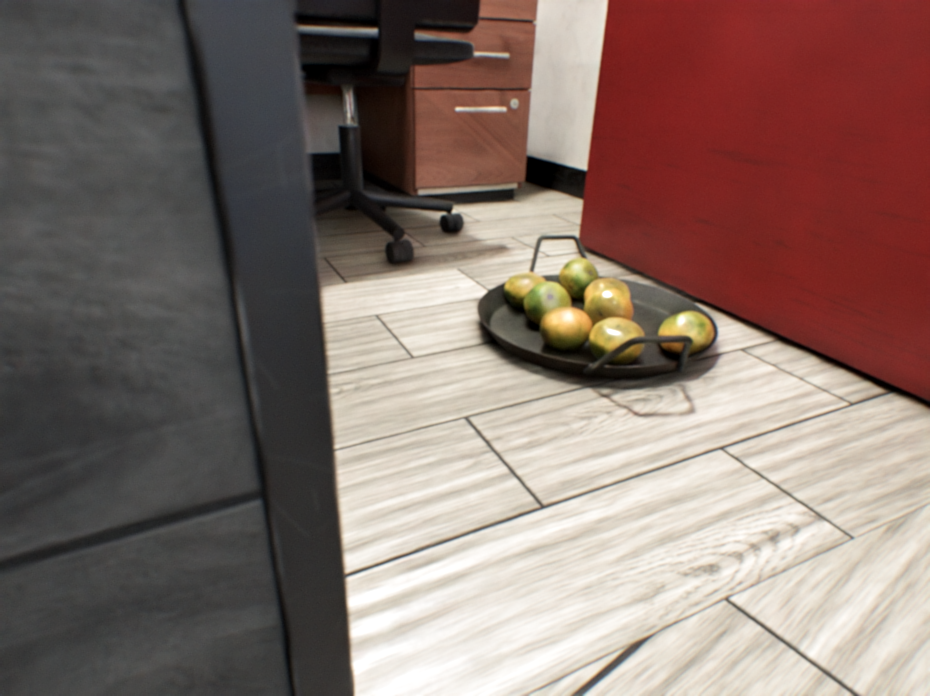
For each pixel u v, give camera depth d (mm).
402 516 573
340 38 1113
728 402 788
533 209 1840
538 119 2140
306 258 148
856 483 640
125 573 169
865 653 455
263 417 161
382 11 1067
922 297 768
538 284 986
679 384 830
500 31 1688
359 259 1324
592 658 442
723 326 1024
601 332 849
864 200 814
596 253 1414
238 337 155
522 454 669
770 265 961
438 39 1232
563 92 1983
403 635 455
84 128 122
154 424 154
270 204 139
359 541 542
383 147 1959
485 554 531
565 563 524
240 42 123
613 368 807
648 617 476
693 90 1049
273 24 124
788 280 936
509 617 472
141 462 157
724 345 953
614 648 450
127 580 170
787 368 884
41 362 137
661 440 703
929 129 734
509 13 1679
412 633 457
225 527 177
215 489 170
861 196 816
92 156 125
